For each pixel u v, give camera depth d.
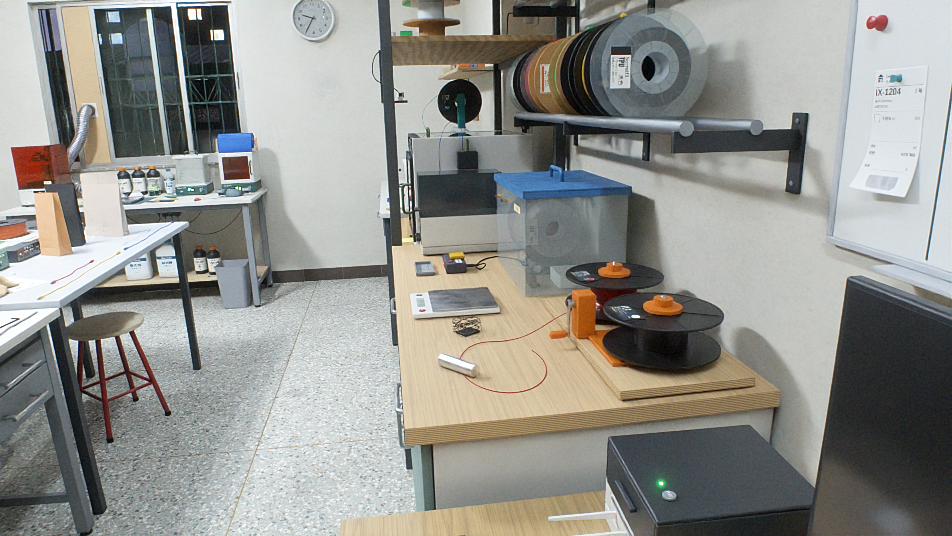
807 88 0.868
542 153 2.402
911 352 0.346
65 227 2.363
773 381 0.996
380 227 4.715
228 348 3.442
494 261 1.786
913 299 0.346
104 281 4.247
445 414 0.914
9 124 4.136
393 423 2.591
